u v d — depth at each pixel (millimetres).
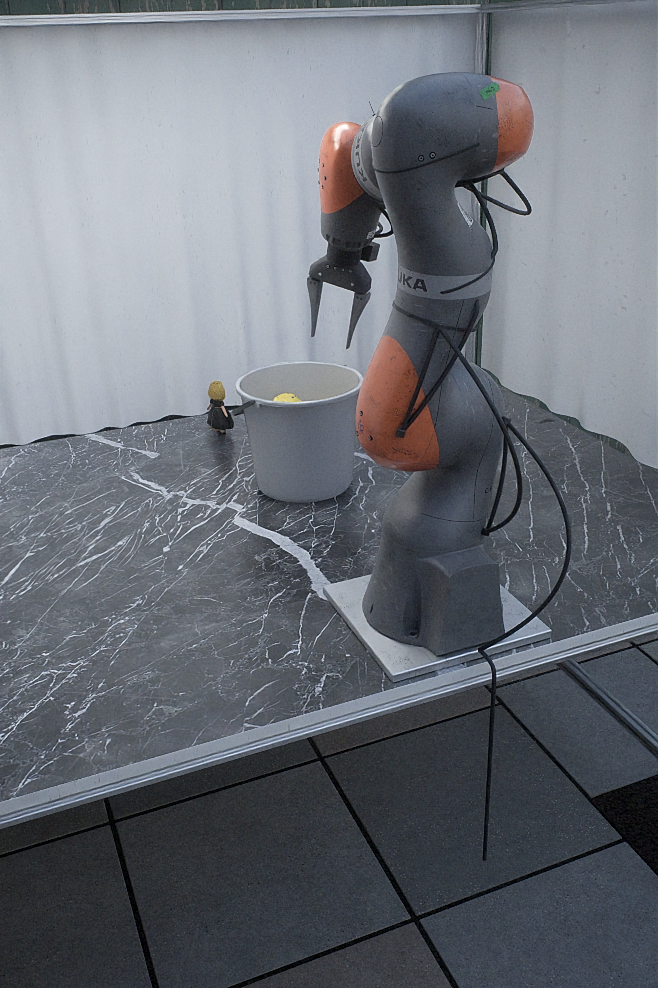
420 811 2380
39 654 1560
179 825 2366
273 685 1464
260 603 1680
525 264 2478
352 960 2001
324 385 2155
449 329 1319
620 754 2544
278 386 2155
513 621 1573
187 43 2196
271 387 2147
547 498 2022
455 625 1475
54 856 2288
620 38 1993
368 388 1392
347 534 1905
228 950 2035
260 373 2118
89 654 1555
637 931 2042
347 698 1429
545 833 2301
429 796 2426
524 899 2127
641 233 2057
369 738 2636
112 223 2287
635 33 1961
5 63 2071
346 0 2361
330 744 2619
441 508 1472
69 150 2186
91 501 2084
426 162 1205
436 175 1218
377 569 1568
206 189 2350
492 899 2130
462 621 1477
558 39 2192
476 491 1472
